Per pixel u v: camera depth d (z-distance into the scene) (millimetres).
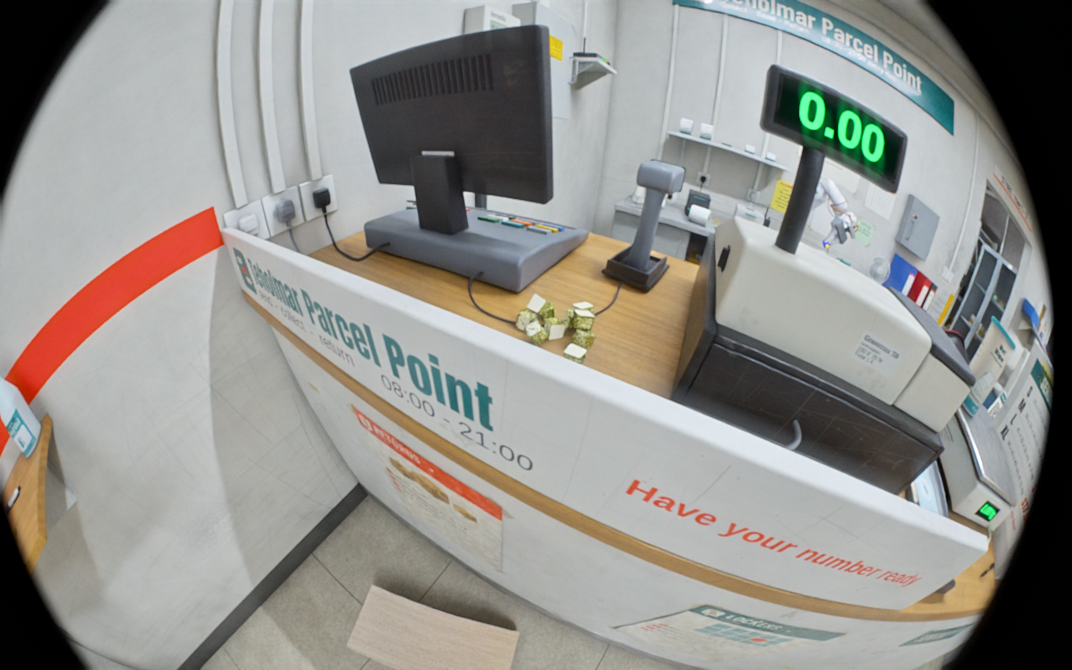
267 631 595
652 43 1352
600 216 2290
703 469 141
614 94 1702
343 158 582
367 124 461
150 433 351
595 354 380
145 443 339
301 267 262
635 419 148
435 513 601
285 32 302
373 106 424
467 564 834
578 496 215
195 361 436
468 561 787
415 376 241
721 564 176
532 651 708
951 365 108
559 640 737
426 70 338
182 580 391
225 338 490
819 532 115
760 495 128
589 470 191
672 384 344
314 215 578
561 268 560
